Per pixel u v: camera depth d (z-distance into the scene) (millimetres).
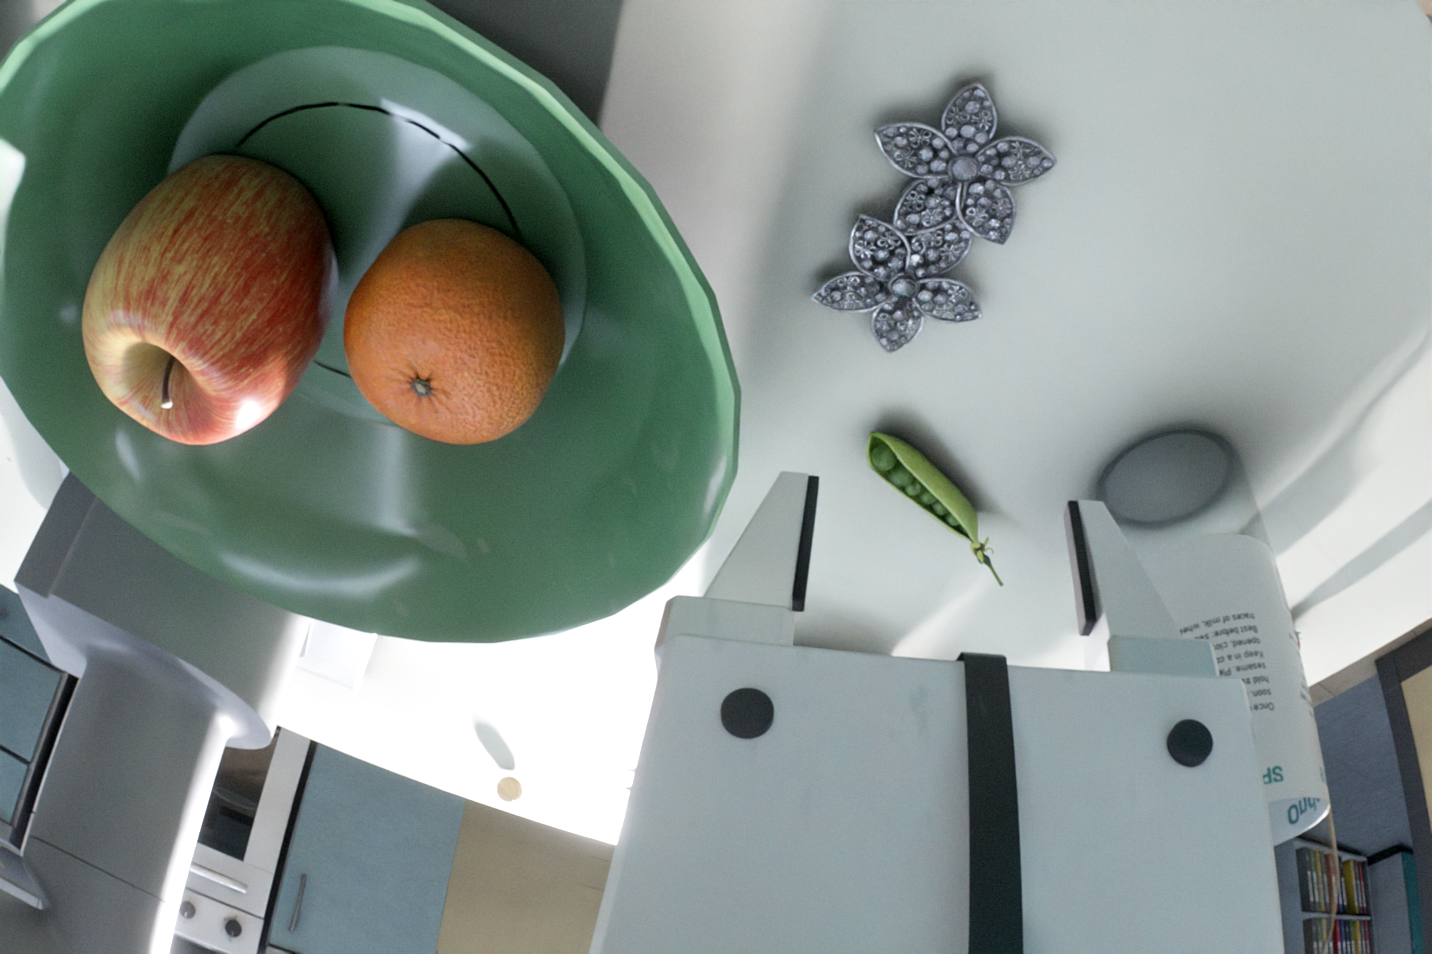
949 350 265
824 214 233
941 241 229
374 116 207
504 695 494
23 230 186
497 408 224
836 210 231
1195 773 87
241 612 345
